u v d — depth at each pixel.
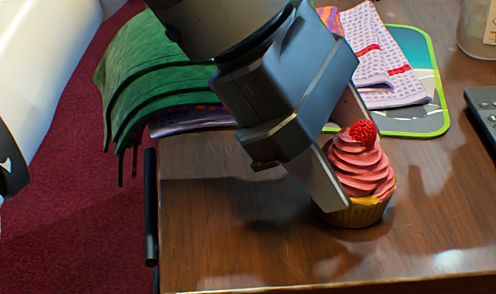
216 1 0.460
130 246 1.844
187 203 0.585
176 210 0.578
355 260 0.542
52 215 1.921
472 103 0.664
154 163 0.776
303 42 0.511
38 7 0.396
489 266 0.538
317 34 0.524
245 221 0.571
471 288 0.542
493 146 0.628
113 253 1.824
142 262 1.803
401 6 0.850
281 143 0.489
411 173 0.619
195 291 0.516
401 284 0.530
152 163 0.774
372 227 0.568
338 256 0.544
